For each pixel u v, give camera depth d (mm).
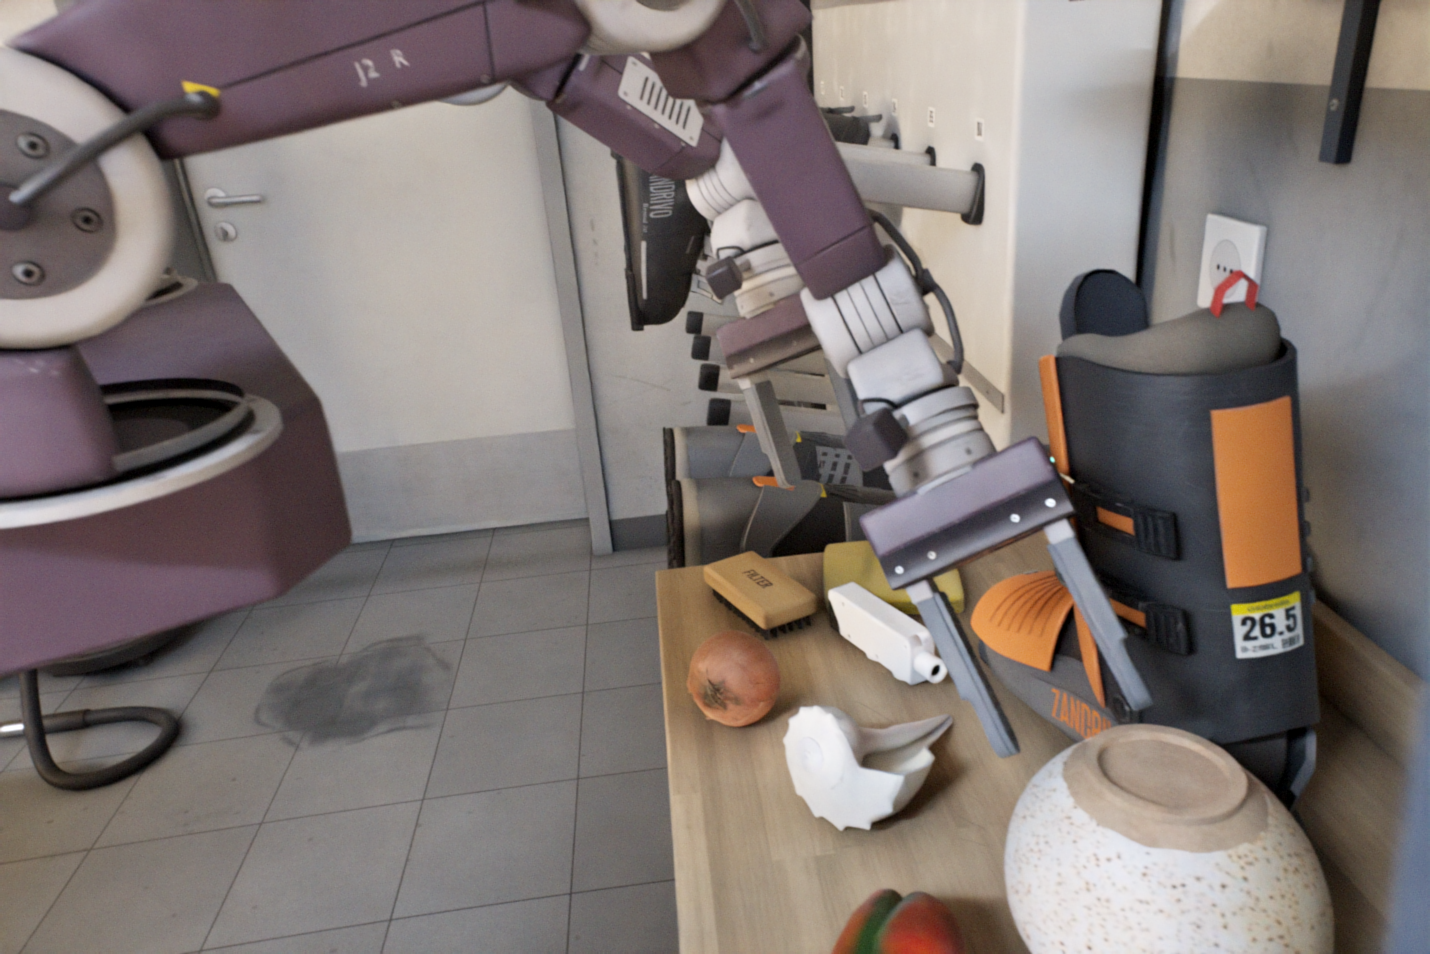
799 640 1001
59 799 2292
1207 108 1009
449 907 1887
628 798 2094
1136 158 1083
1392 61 780
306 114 457
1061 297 1129
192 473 442
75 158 397
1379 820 749
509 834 2036
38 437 417
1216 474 636
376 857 2020
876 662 957
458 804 2130
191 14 427
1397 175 782
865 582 1057
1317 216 868
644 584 2889
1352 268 834
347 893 1945
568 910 1851
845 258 631
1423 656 809
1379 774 789
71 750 2448
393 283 3011
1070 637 788
